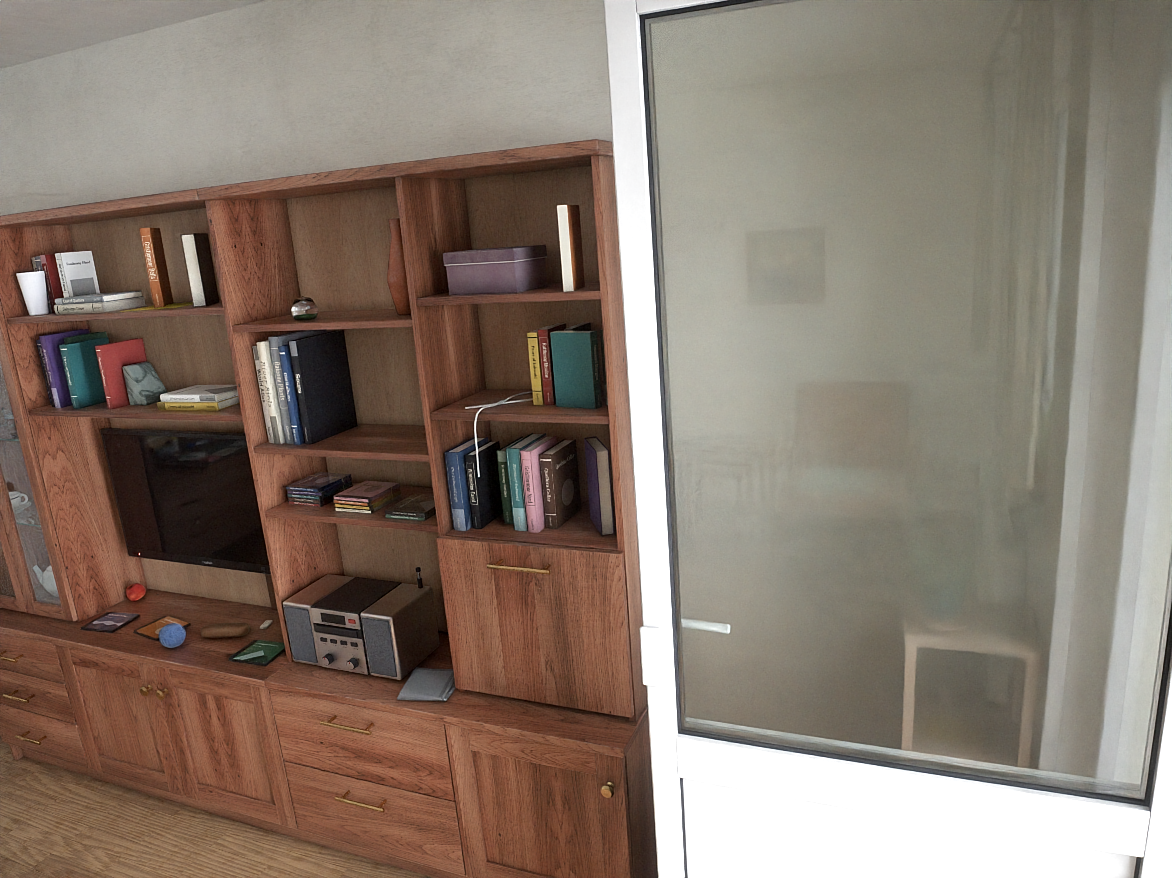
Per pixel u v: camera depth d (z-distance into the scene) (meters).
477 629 2.142
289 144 2.368
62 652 2.754
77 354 2.588
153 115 2.530
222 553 2.731
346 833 2.435
